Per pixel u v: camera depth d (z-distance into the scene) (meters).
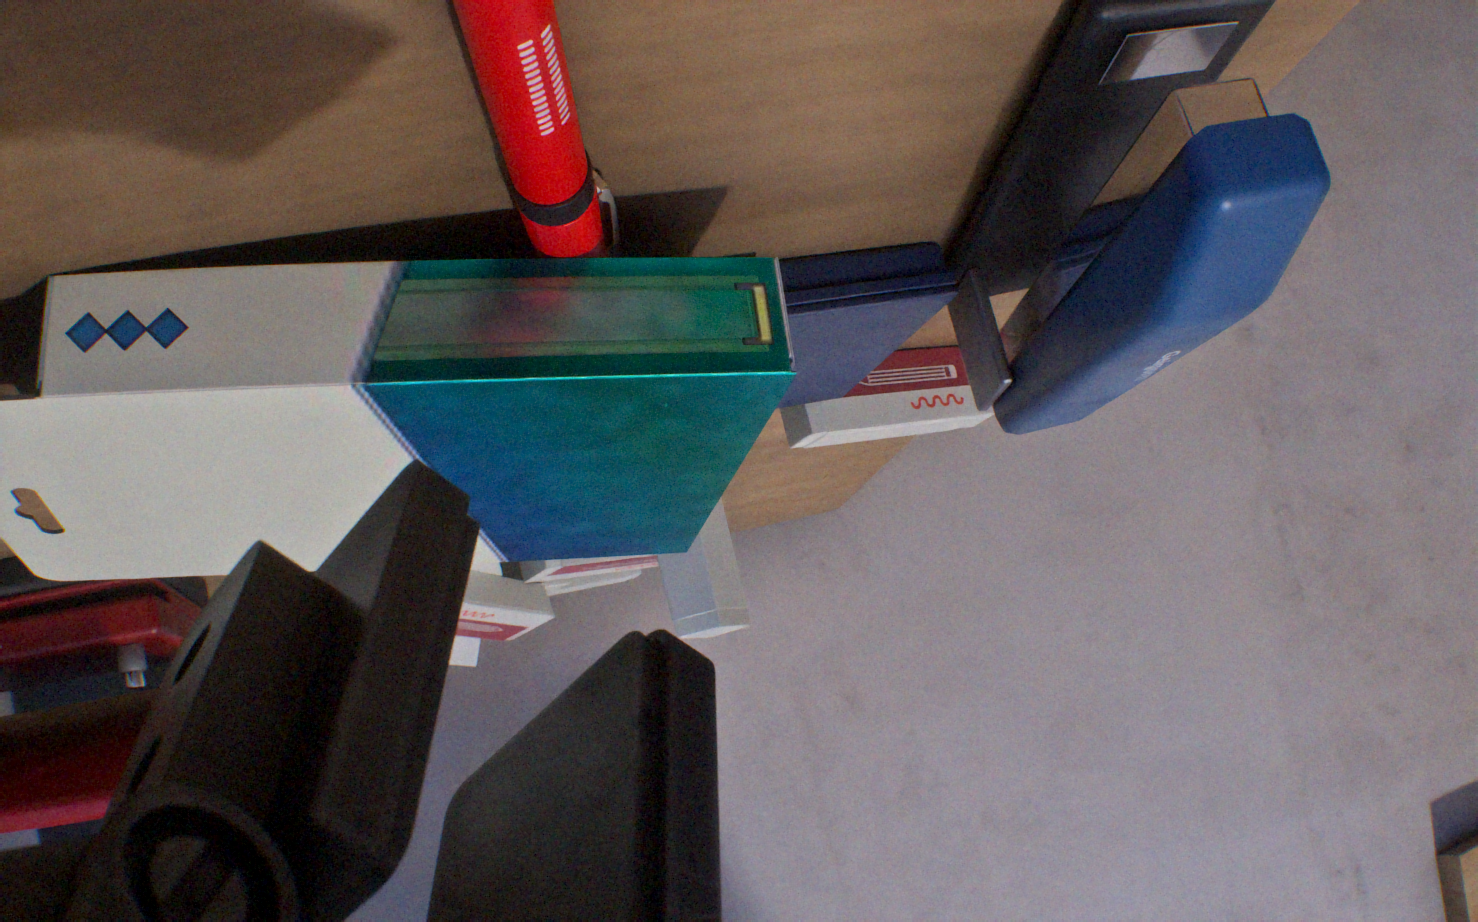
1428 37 0.804
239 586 0.088
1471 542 0.713
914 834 0.627
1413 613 0.696
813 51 0.182
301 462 0.213
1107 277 0.210
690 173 0.214
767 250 0.259
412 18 0.148
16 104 0.136
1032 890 0.628
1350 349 0.729
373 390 0.191
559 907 0.090
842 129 0.211
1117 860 0.638
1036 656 0.657
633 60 0.172
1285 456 0.705
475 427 0.210
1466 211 0.771
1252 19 0.184
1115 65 0.190
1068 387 0.245
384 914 0.580
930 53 0.190
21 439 0.187
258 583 0.088
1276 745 0.665
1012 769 0.641
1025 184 0.236
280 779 0.077
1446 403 0.733
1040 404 0.264
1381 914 0.651
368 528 0.099
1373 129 0.773
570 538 0.271
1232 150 0.169
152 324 0.184
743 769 0.622
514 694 0.614
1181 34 0.183
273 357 0.187
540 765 0.108
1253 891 0.644
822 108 0.201
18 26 0.122
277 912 0.064
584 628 0.627
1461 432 0.730
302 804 0.070
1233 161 0.168
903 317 0.281
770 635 0.639
